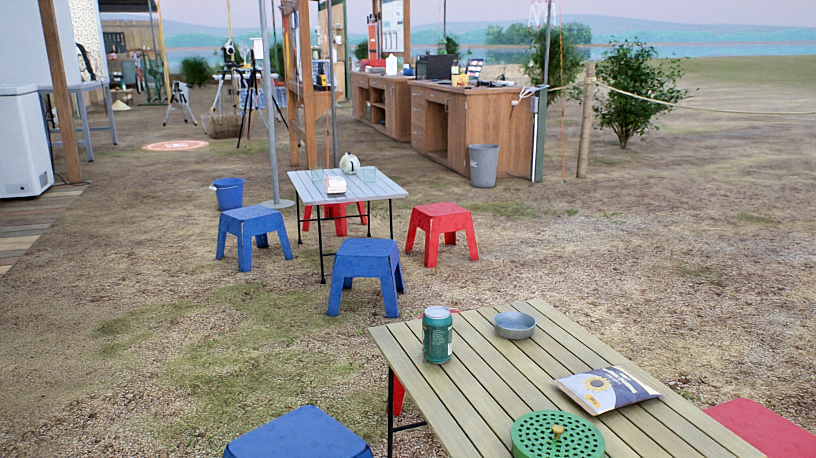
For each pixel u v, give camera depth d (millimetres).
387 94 7475
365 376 2134
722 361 2208
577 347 1424
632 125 6522
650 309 2647
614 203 4418
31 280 3060
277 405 1966
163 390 2060
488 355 1391
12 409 1960
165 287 2951
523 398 1221
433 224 3147
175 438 1805
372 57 9951
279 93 11907
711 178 5201
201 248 3522
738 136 7524
